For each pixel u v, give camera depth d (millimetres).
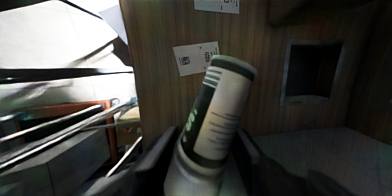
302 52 380
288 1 147
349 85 267
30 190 564
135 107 798
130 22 148
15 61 772
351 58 252
